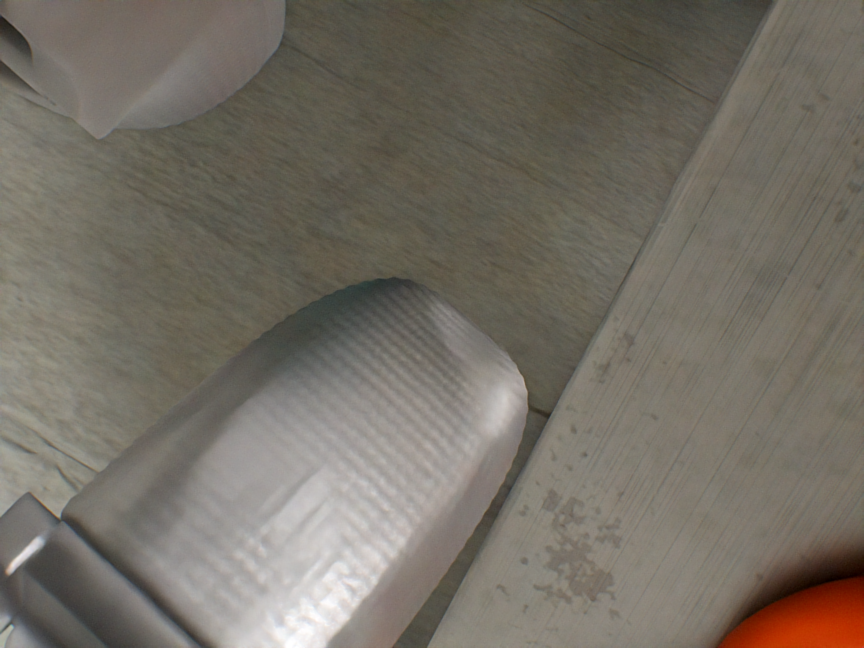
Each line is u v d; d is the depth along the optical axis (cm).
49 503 56.8
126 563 13.8
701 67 97.3
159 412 61.7
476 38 90.8
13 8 8.8
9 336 62.0
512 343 72.0
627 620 35.0
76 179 70.2
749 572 33.7
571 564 35.0
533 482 34.6
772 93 30.1
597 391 33.3
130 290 66.2
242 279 69.0
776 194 30.8
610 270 78.6
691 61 97.4
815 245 30.9
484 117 85.0
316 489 14.0
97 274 66.2
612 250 79.9
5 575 13.9
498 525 35.3
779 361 31.9
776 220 30.9
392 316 14.8
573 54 93.2
